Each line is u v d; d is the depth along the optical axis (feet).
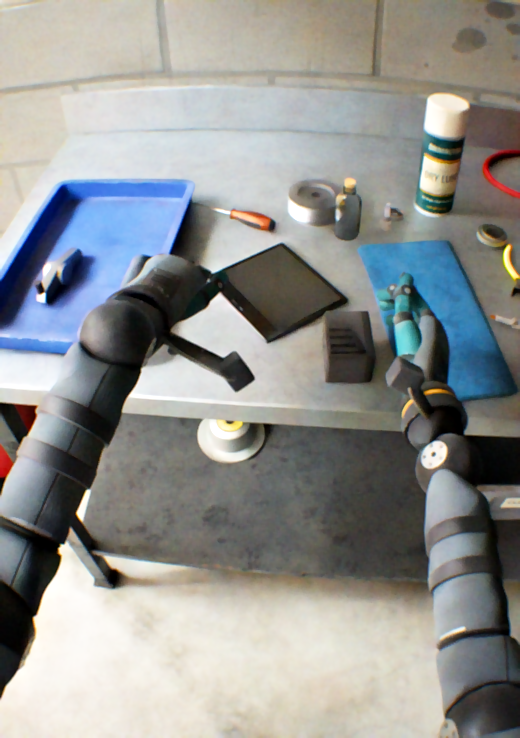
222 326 2.718
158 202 3.322
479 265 2.926
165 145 3.772
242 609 4.801
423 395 1.735
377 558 4.290
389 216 3.050
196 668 4.486
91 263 3.016
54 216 3.295
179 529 4.513
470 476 1.680
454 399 1.855
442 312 2.681
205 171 3.535
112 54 3.539
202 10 3.257
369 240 3.063
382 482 4.689
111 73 3.655
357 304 2.772
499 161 3.581
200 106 3.743
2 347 2.680
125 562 5.097
